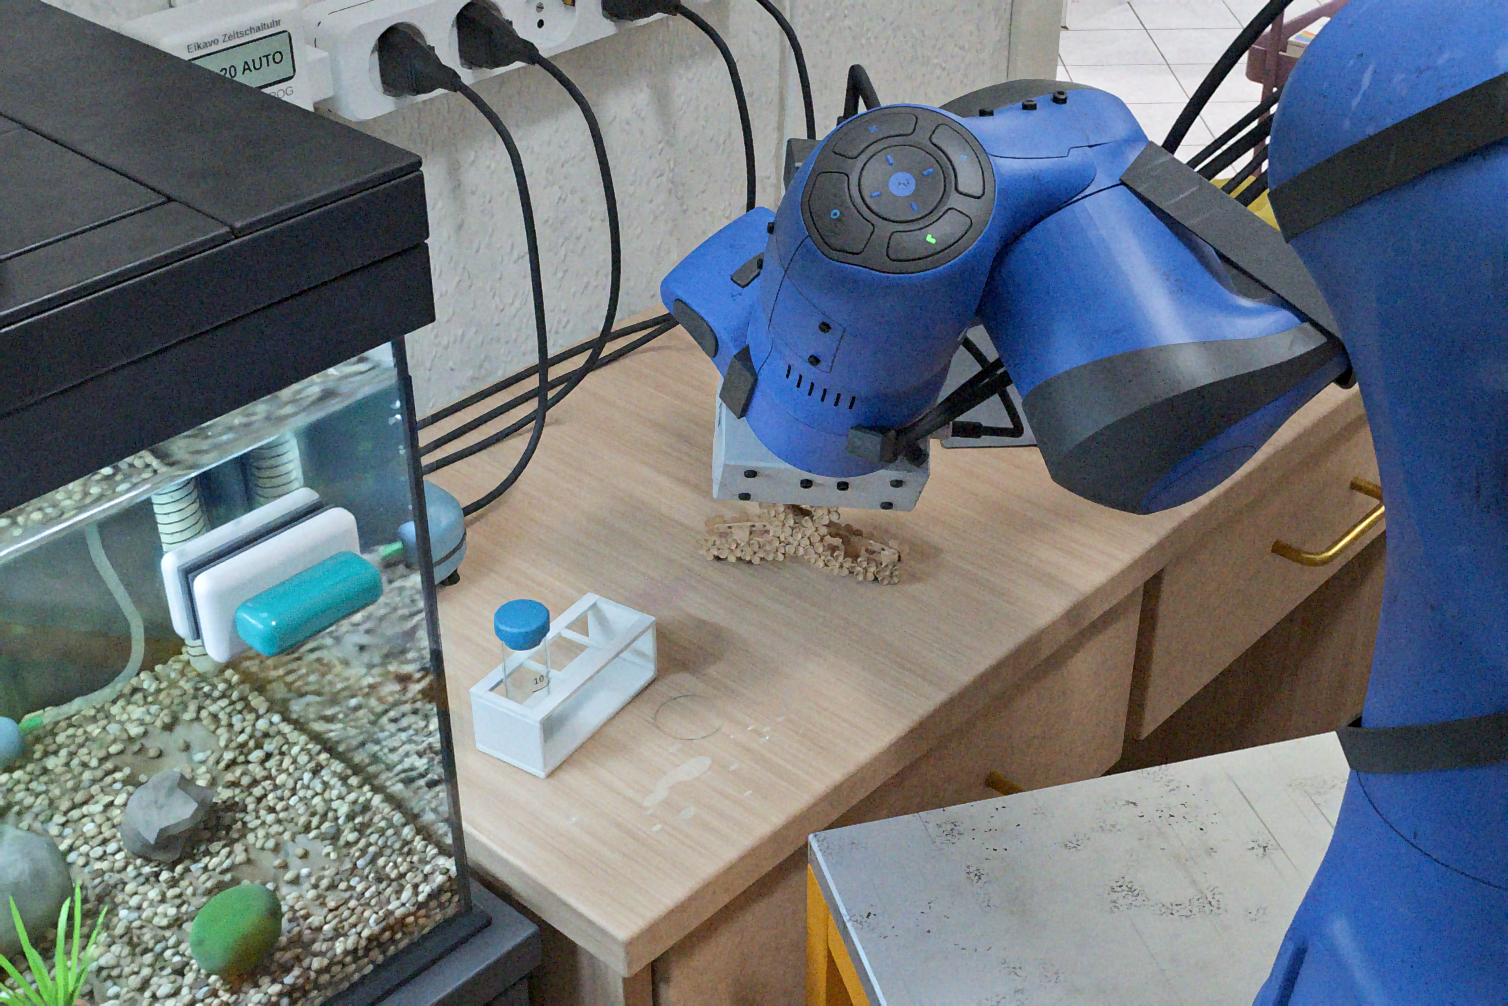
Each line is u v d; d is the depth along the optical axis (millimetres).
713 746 886
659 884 811
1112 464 742
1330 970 636
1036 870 793
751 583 995
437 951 800
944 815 821
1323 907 646
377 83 1007
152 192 602
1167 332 732
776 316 761
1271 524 1175
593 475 1083
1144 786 837
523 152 1145
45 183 609
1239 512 1130
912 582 996
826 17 1307
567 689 865
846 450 825
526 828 840
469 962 801
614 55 1171
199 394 599
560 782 865
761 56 1273
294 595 629
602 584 995
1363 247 547
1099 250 744
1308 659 1519
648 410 1144
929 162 710
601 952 802
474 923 813
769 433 841
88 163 622
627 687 917
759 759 879
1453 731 570
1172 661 1138
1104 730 1100
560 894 808
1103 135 763
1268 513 1164
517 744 865
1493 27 522
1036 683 1010
